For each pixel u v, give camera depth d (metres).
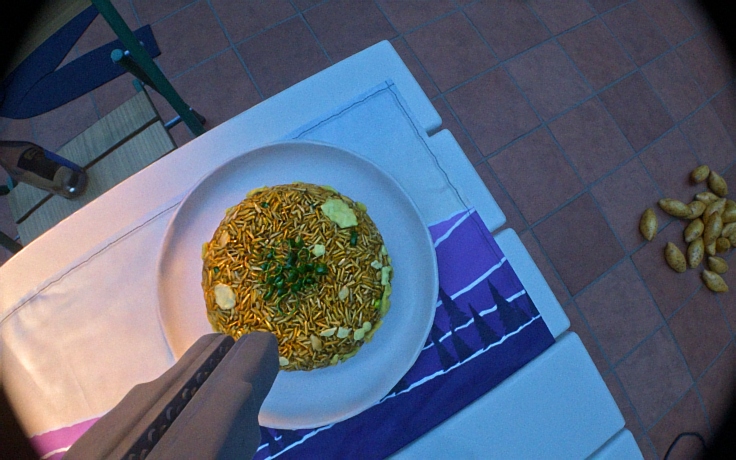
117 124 0.563
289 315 0.208
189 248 0.260
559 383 0.265
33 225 0.528
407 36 1.122
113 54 0.463
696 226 1.014
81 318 0.255
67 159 0.511
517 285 0.276
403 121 0.294
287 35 1.104
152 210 0.272
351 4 1.133
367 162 0.261
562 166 1.074
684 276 1.035
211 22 1.102
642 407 0.963
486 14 1.152
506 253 0.280
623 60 1.155
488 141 1.074
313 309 0.209
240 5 1.116
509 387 0.263
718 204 0.991
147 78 0.574
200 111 1.048
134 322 0.257
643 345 0.994
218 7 1.111
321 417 0.235
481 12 1.152
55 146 1.010
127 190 0.274
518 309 0.273
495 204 0.287
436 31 1.130
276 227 0.218
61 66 1.057
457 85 1.102
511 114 1.093
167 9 1.104
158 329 0.257
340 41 1.107
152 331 0.257
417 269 0.264
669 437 0.950
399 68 0.302
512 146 1.076
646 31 1.186
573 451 0.257
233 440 0.072
